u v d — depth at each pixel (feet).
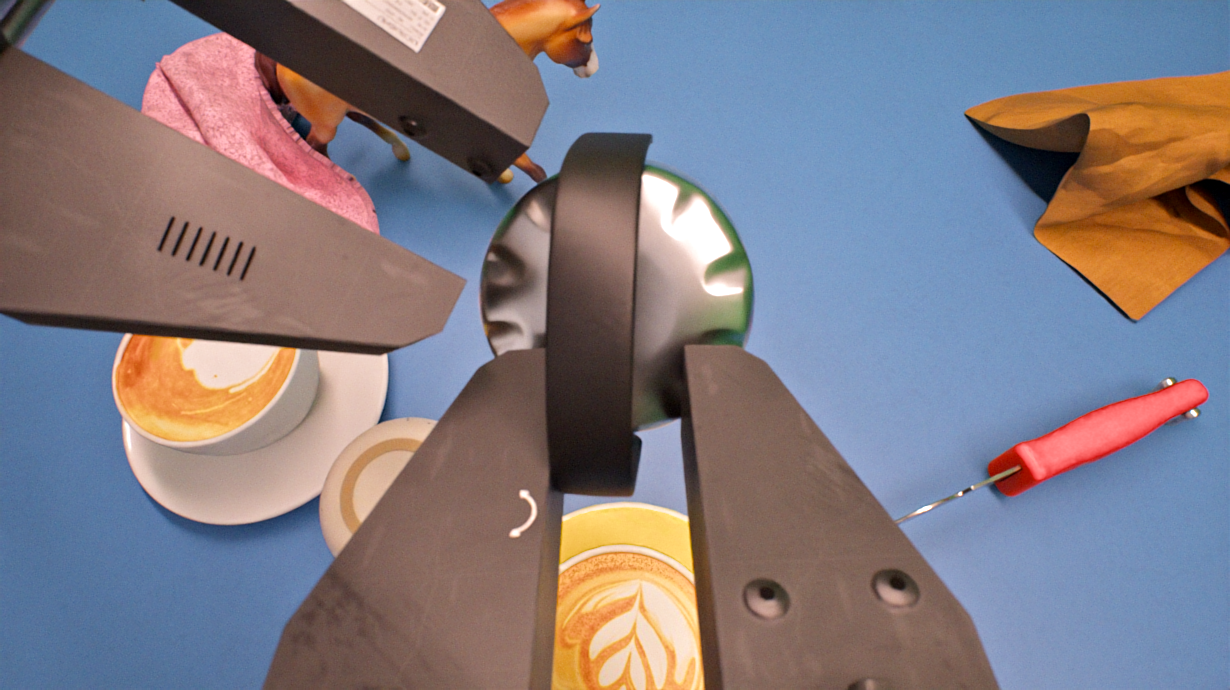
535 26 1.195
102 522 1.383
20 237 0.339
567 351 0.358
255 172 0.383
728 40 1.789
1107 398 1.386
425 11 0.430
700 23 1.815
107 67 1.853
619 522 1.279
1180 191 1.552
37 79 0.347
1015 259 1.512
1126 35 1.735
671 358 0.491
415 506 0.382
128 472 1.420
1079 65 1.706
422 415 1.438
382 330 0.403
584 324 0.355
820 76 1.730
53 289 0.343
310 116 1.399
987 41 1.748
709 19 1.819
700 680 1.039
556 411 0.368
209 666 1.272
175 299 0.363
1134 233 1.486
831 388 1.420
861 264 1.525
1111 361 1.414
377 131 1.591
